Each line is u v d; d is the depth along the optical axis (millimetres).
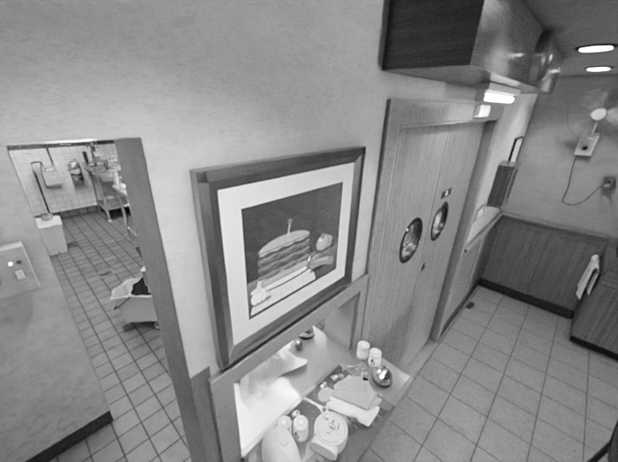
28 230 1418
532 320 3133
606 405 2246
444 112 1263
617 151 2581
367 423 1013
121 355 2584
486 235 3103
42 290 1531
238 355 748
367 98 859
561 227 2971
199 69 492
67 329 1673
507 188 2511
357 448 952
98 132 418
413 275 1875
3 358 1498
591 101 2484
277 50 590
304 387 1154
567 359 2653
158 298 671
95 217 5590
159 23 431
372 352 1231
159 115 469
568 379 2455
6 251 1330
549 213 3038
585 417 2154
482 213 2559
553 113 2800
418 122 1111
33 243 1446
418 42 777
